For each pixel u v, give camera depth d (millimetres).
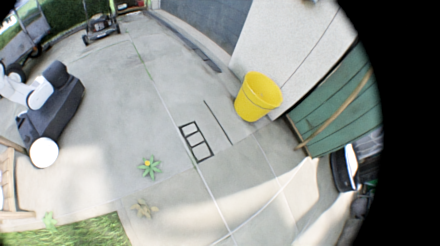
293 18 328
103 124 745
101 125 742
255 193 614
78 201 539
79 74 954
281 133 792
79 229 467
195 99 858
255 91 814
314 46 317
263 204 585
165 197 598
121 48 1129
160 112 799
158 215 558
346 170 462
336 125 395
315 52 327
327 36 215
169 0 1482
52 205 494
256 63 752
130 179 623
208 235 521
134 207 557
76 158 641
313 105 532
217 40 1174
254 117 742
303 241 436
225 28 983
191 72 977
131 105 813
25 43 608
